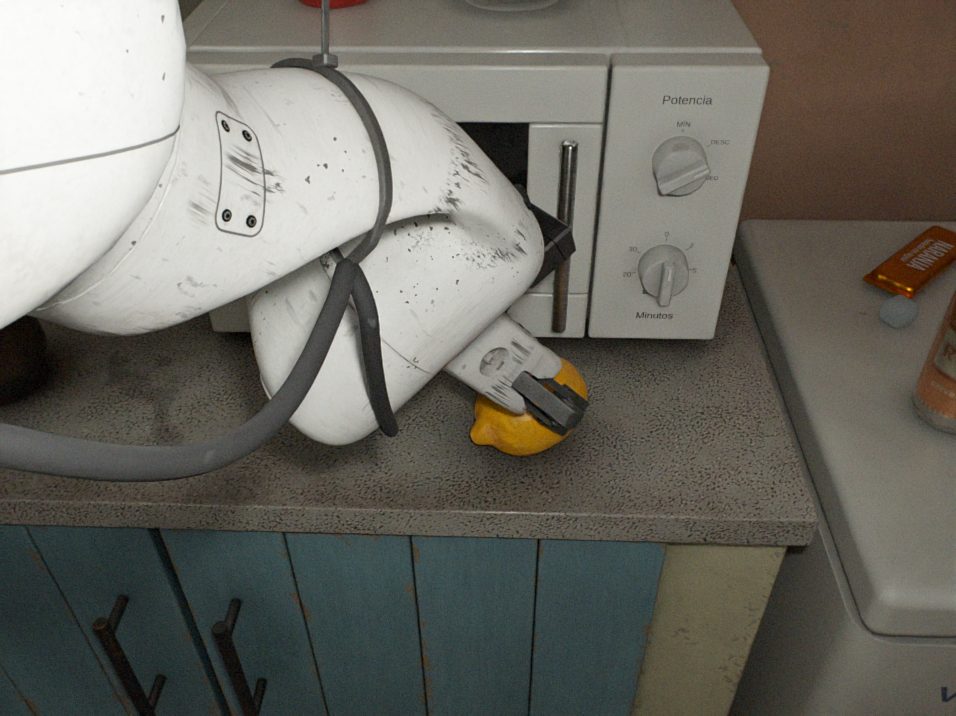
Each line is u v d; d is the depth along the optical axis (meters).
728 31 0.641
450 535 0.635
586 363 0.745
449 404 0.706
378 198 0.263
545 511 0.616
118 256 0.208
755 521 0.610
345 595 0.708
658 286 0.684
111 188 0.126
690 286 0.709
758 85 0.597
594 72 0.596
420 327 0.348
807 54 0.986
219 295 0.240
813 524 0.609
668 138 0.626
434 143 0.284
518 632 0.731
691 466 0.649
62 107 0.113
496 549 0.659
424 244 0.339
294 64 0.285
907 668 0.678
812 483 0.786
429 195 0.276
